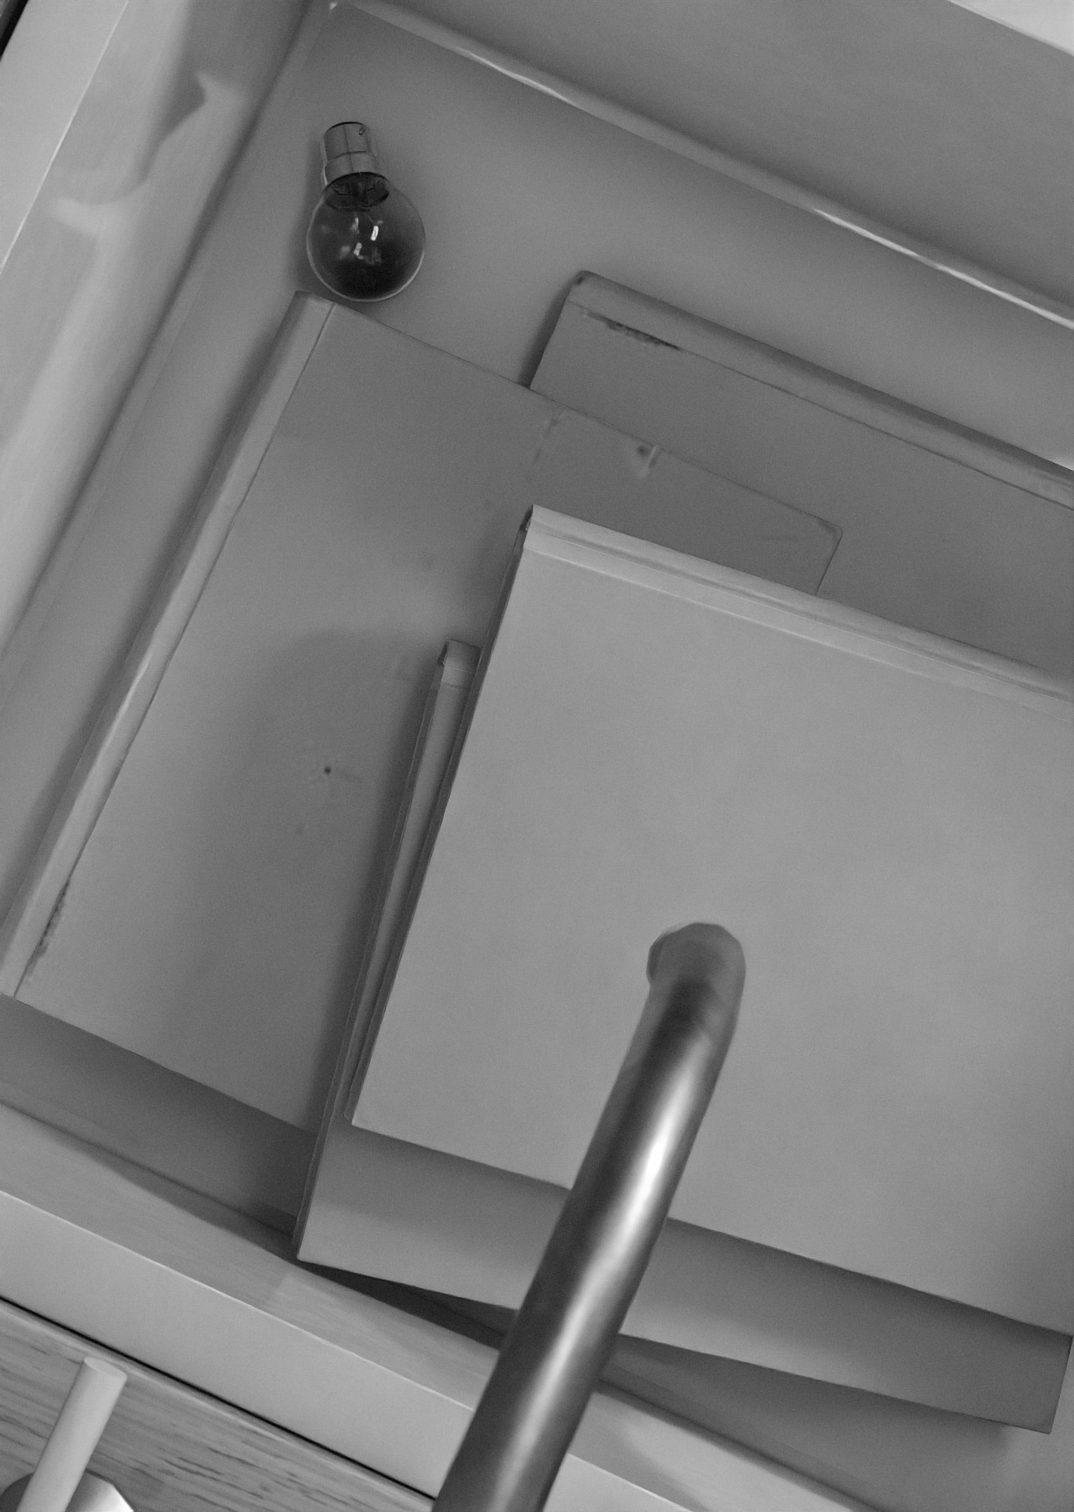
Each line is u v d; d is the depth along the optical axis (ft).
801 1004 3.641
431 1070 3.569
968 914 3.675
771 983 3.635
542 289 4.053
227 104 3.863
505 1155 3.582
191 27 3.543
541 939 3.591
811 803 3.645
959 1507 3.928
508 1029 3.584
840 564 3.933
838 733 3.651
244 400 4.039
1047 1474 3.932
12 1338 3.106
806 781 3.644
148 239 3.772
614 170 4.067
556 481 3.847
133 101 3.440
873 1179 3.653
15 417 3.535
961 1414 3.937
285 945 3.798
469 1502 1.856
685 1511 3.129
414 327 4.048
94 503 4.025
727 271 4.057
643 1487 3.141
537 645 3.594
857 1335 3.742
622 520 3.843
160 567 4.020
